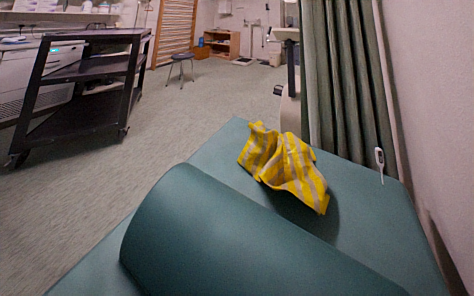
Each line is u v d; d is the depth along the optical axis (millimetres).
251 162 478
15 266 572
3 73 1256
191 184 364
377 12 728
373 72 600
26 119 958
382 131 556
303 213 369
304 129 735
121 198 791
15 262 582
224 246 269
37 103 1383
